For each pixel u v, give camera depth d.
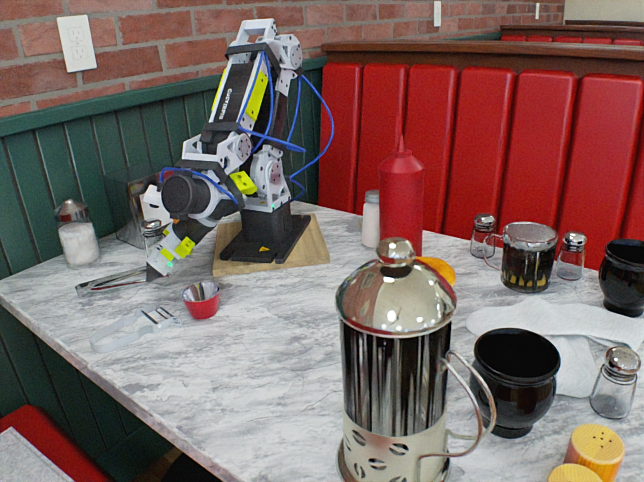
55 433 0.935
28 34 0.925
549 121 1.199
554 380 0.485
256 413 0.580
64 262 0.986
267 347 0.698
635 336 0.627
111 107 1.072
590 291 0.777
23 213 0.987
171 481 1.323
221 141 0.796
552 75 1.175
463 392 0.592
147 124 1.181
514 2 3.097
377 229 0.949
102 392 1.229
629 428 0.514
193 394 0.615
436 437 0.440
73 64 1.009
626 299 0.677
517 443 0.513
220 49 1.324
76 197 1.074
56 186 1.032
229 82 0.842
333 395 0.602
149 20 1.135
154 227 0.939
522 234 0.775
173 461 1.414
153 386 0.632
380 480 0.449
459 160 1.370
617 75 1.094
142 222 0.949
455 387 0.601
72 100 1.033
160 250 0.809
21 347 1.035
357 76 1.524
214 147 0.802
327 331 0.726
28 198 0.989
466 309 0.756
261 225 0.944
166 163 1.250
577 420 0.533
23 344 1.037
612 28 2.476
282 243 0.950
